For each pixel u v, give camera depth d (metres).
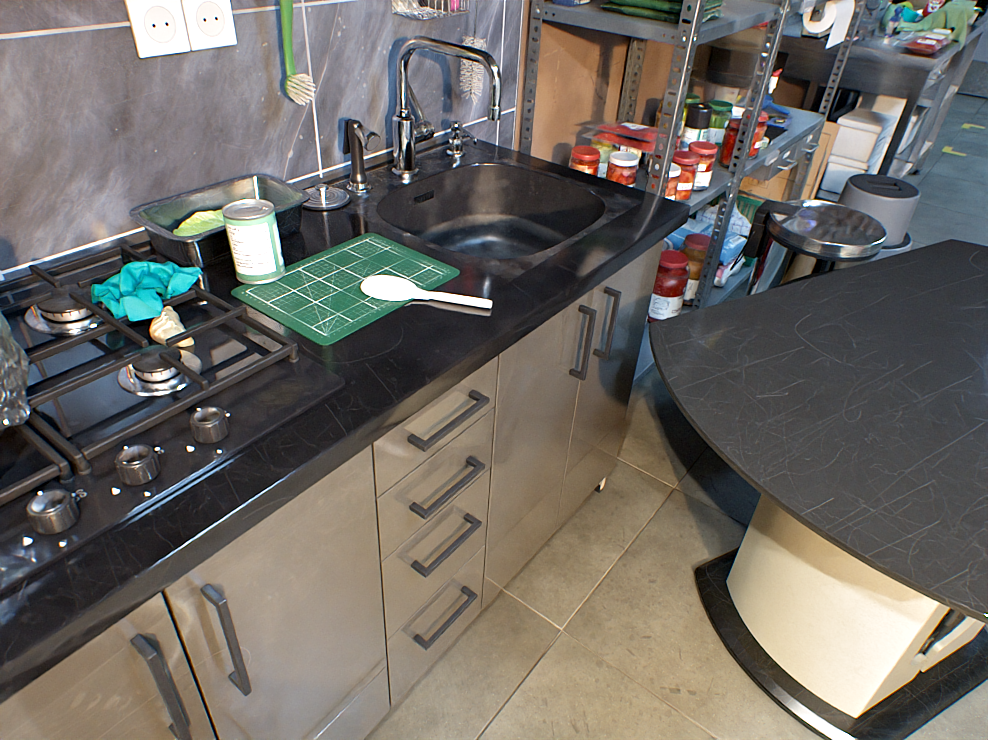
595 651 1.575
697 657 1.579
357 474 0.925
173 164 1.171
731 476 2.060
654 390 2.381
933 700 1.502
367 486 0.956
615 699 1.488
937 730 1.480
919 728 1.474
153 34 1.056
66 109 1.012
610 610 1.664
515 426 1.270
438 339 0.989
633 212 1.398
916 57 2.871
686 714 1.471
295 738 1.081
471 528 1.225
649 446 2.147
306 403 0.846
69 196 1.062
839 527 0.917
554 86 1.998
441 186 1.539
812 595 1.403
